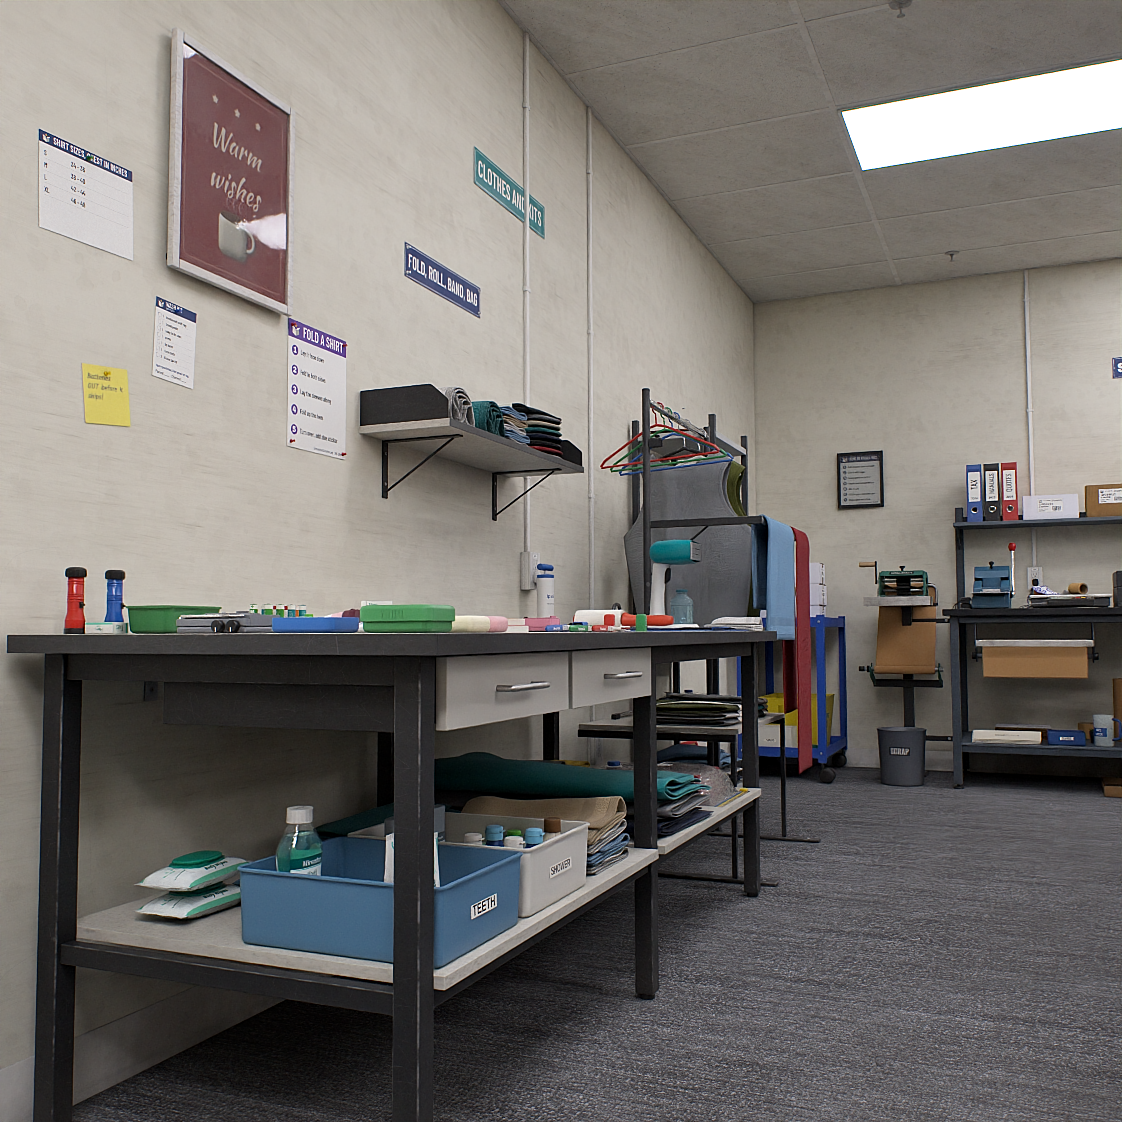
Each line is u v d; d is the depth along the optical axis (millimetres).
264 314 2277
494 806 2236
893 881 3303
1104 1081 1837
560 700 1822
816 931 2759
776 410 6371
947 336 6019
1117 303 5694
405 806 1418
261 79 2290
